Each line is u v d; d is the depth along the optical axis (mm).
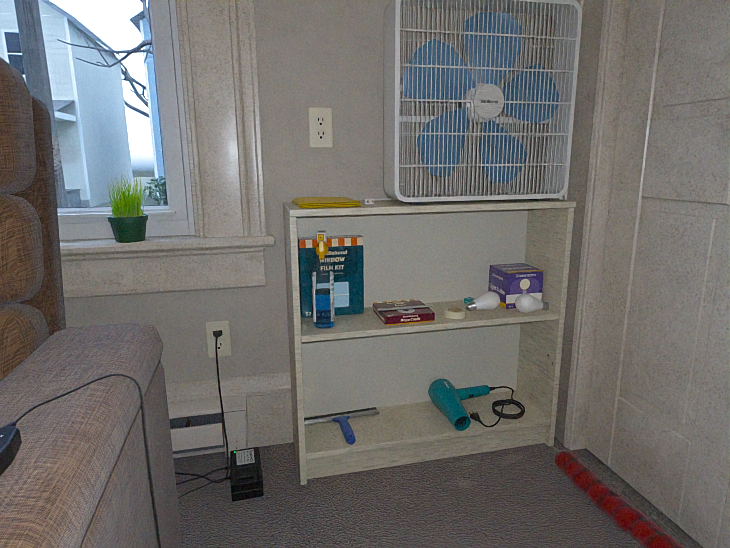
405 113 1483
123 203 1327
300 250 1405
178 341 1472
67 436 493
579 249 1452
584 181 1413
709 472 1123
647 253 1269
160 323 1449
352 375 1594
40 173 854
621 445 1395
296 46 1372
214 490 1378
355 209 1254
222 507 1310
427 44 1240
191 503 1326
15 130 765
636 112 1270
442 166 1318
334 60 1403
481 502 1323
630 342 1354
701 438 1139
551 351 1530
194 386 1502
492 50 1325
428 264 1572
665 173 1194
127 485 617
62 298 898
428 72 1300
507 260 1635
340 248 1430
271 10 1338
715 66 1057
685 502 1193
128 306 1418
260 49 1353
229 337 1501
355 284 1465
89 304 1392
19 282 775
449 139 1353
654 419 1276
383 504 1318
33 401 560
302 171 1449
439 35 1457
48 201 868
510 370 1732
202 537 1207
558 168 1399
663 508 1260
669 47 1176
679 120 1147
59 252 897
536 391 1627
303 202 1269
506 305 1523
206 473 1453
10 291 768
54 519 397
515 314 1473
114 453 537
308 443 1434
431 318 1408
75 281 1355
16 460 450
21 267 775
